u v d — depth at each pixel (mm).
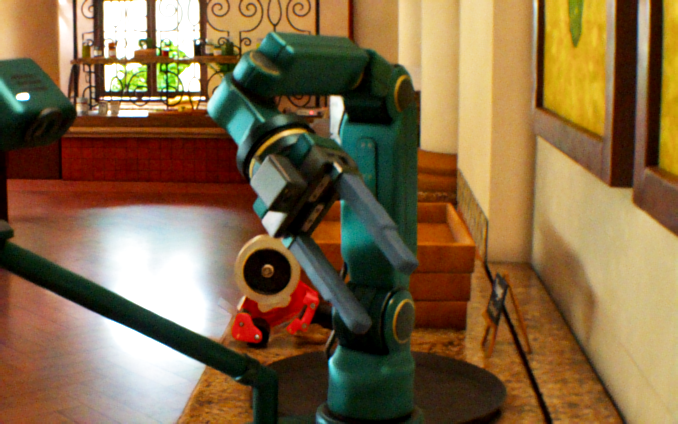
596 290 1669
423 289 1903
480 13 2634
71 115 963
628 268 1448
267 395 1148
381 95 1051
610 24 1387
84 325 5449
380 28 9837
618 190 1522
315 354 1711
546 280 2189
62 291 1040
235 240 7525
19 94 920
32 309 5766
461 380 1614
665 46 1168
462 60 3227
